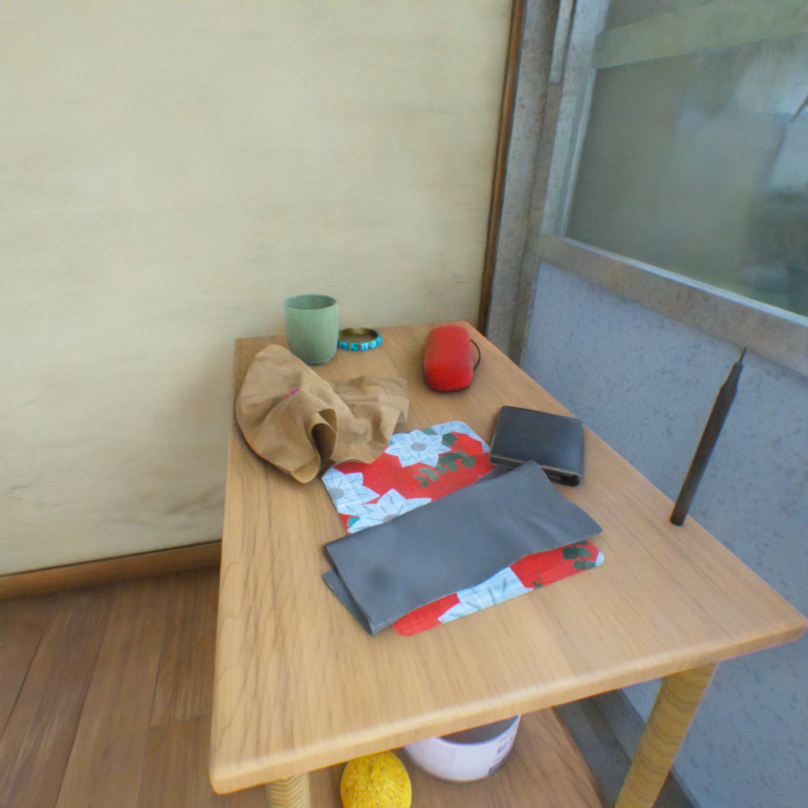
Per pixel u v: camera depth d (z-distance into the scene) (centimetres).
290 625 31.2
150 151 65.6
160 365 79.7
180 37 60.8
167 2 59.0
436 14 66.1
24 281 69.3
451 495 40.5
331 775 53.5
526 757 55.3
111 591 95.4
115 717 74.9
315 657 29.4
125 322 75.2
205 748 71.3
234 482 43.9
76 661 82.7
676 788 61.5
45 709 75.8
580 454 45.6
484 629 31.1
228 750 24.9
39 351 74.2
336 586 33.8
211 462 90.6
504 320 88.6
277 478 44.5
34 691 78.2
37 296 70.6
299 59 64.8
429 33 67.0
